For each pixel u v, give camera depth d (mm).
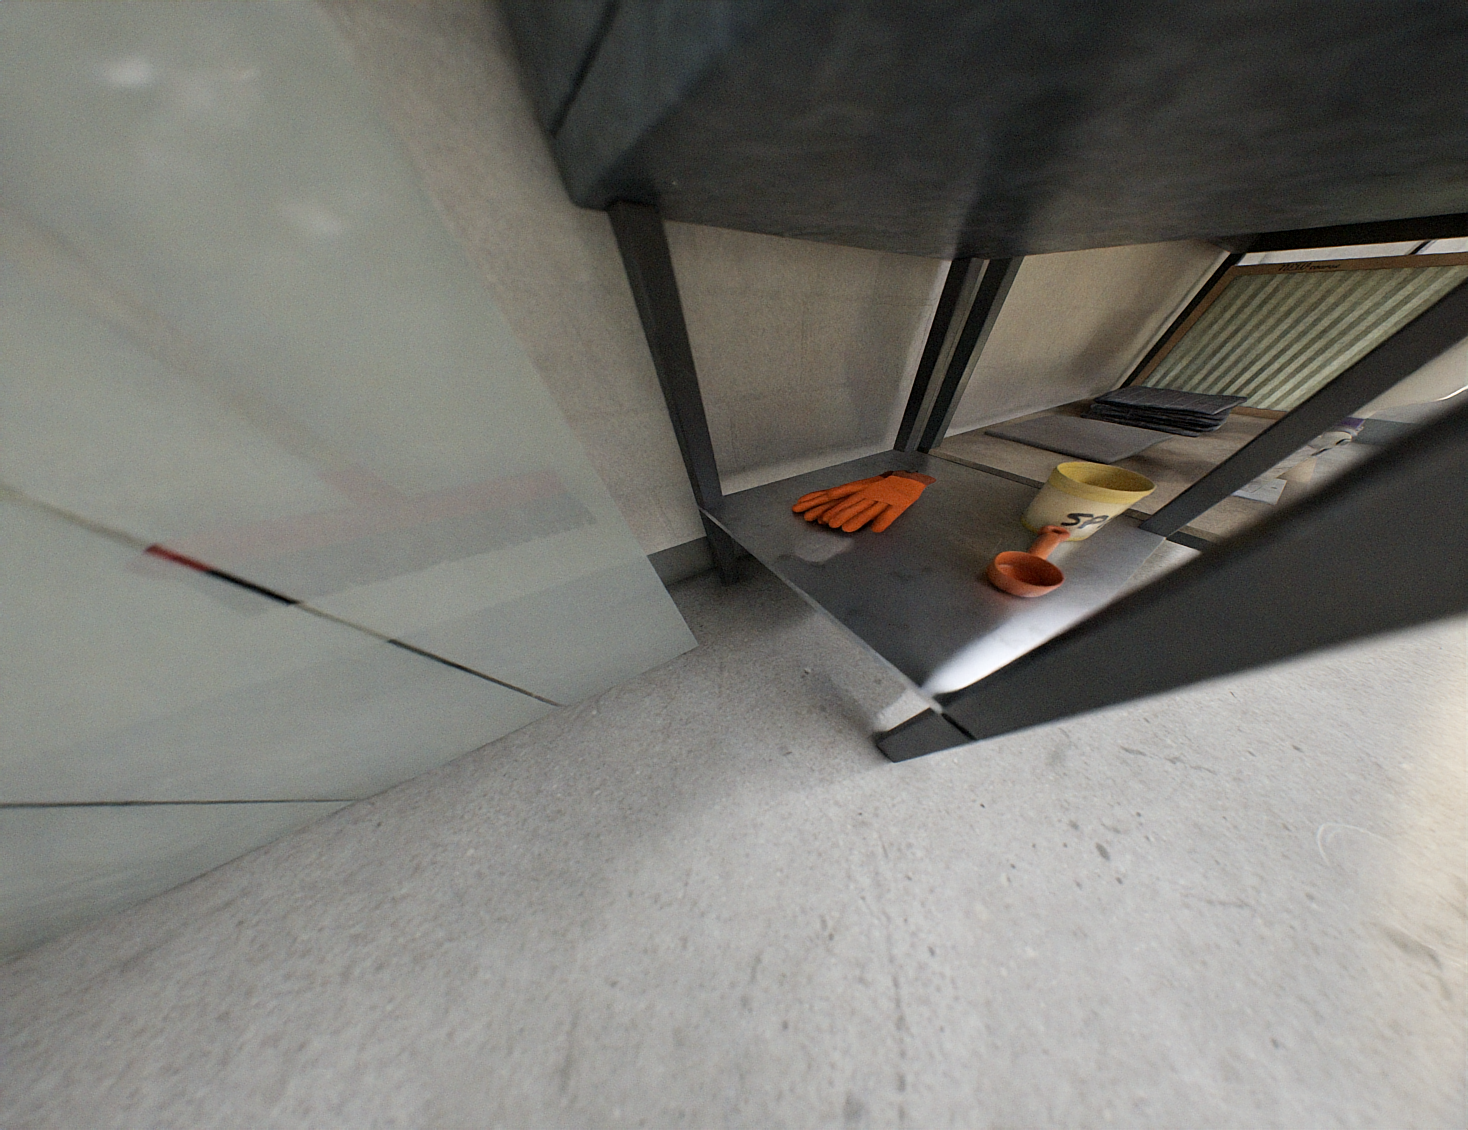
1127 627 116
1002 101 125
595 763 413
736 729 448
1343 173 184
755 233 357
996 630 310
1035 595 338
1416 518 64
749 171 188
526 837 354
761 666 529
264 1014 264
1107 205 240
